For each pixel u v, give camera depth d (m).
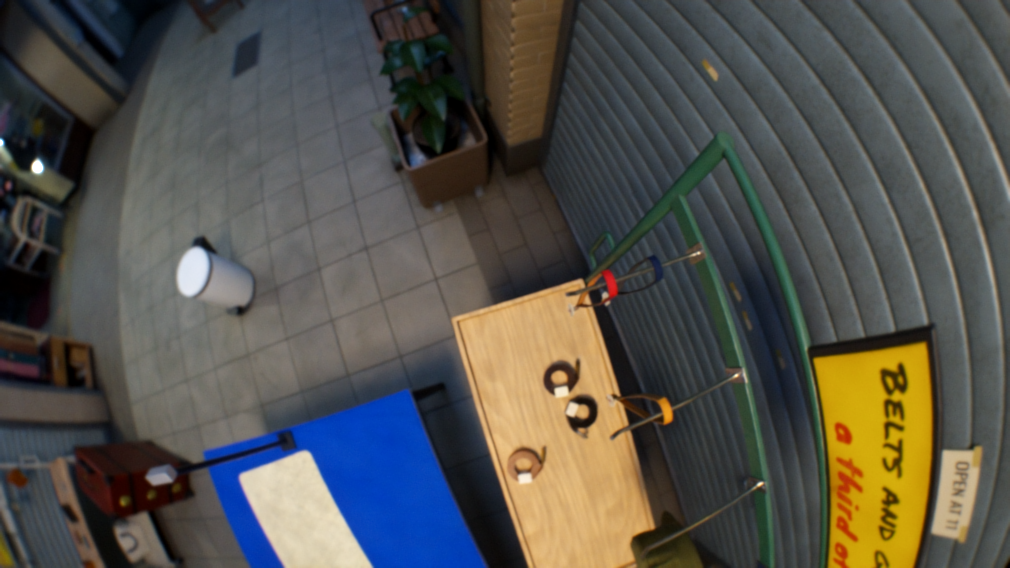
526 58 1.146
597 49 0.934
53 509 0.620
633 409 0.502
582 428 0.896
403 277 1.845
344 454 0.966
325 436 0.979
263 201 1.982
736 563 0.984
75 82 1.648
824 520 0.223
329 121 2.108
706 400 1.060
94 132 2.385
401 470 0.956
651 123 0.865
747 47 0.459
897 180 0.271
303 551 0.871
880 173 0.301
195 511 1.483
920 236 0.251
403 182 1.978
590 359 0.975
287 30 2.412
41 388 0.969
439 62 2.205
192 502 1.498
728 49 0.500
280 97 2.193
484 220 1.912
